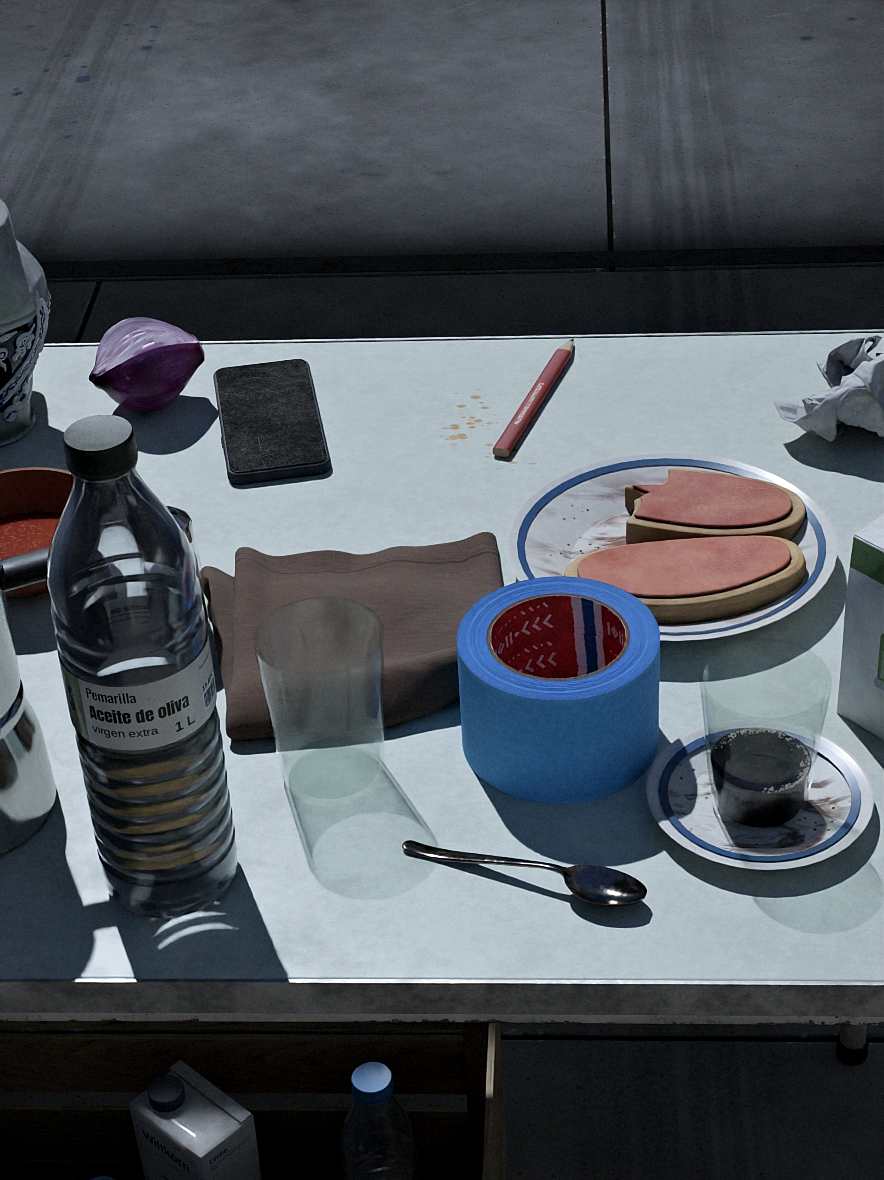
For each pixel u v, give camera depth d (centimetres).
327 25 413.5
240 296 325.6
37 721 118.2
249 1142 173.0
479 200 348.5
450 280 326.6
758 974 107.6
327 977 108.8
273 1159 191.2
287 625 129.0
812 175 350.0
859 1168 188.6
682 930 110.3
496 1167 169.9
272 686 124.2
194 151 369.2
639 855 114.9
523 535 136.7
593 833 116.5
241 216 347.9
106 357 152.8
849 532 138.4
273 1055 183.0
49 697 128.5
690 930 110.2
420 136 369.9
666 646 129.6
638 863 114.4
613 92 381.1
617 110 374.7
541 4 417.0
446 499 143.8
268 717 123.3
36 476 141.1
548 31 405.6
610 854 115.1
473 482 145.4
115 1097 199.1
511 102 379.7
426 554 137.6
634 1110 194.9
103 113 384.2
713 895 112.2
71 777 122.4
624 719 116.4
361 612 131.1
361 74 393.2
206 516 143.5
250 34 411.6
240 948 110.7
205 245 340.1
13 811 116.2
